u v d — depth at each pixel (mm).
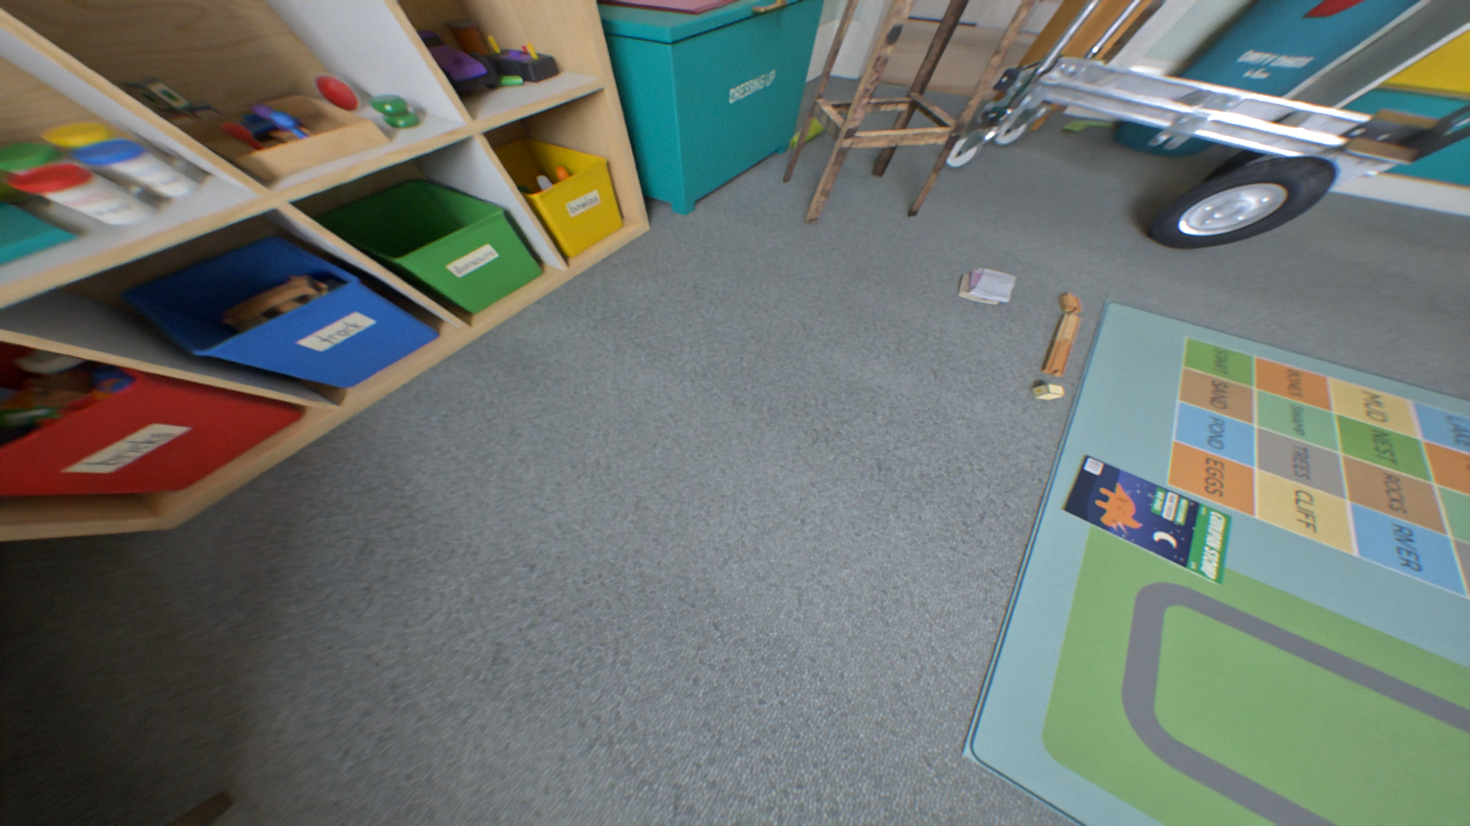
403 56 435
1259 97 835
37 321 374
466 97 555
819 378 700
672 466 599
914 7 2202
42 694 437
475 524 548
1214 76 1028
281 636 469
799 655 458
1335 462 598
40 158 347
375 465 601
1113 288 844
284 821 380
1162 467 593
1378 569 509
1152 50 1192
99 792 391
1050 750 406
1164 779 393
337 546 531
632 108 769
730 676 446
